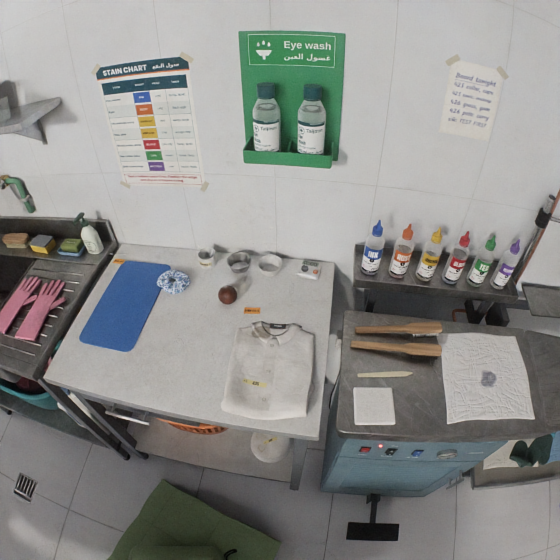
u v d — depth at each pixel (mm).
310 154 874
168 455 1438
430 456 919
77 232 1342
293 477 1288
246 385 922
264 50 783
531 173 859
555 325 1273
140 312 1116
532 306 1051
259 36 758
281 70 815
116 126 1002
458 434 764
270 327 1061
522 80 681
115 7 725
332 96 843
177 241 1317
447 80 749
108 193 1202
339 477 1181
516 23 575
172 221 1250
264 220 1181
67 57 838
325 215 1124
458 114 804
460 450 867
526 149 813
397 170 965
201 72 854
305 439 853
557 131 741
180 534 1237
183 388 933
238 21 742
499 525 1222
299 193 1083
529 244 941
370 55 752
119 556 1140
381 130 891
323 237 1189
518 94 713
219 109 927
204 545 1211
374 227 990
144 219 1265
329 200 1082
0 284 1514
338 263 1259
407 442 852
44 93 931
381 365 920
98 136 1036
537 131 765
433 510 1353
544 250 1031
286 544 1307
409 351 910
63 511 1352
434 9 626
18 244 1341
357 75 797
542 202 912
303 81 828
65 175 1169
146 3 718
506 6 552
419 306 1341
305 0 680
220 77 859
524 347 919
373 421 800
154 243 1345
